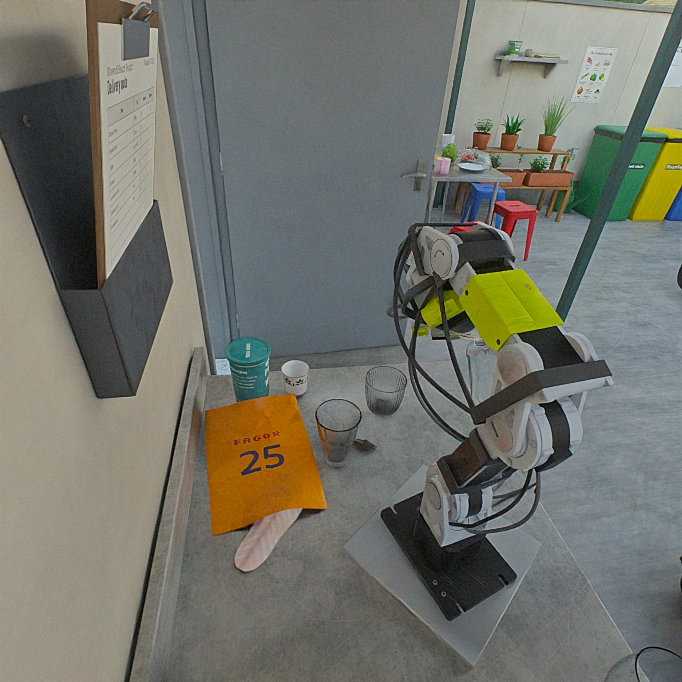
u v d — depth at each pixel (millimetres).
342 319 2420
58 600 330
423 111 1892
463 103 4515
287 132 1801
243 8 1535
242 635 559
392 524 680
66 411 358
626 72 4611
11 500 278
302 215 2020
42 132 337
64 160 372
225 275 2144
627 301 3306
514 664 550
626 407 2284
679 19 1990
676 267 3925
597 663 556
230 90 1666
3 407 275
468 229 3117
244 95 1687
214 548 652
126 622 468
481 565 634
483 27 4152
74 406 373
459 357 2574
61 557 338
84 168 413
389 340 2597
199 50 1609
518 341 398
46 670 308
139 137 426
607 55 4479
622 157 2340
